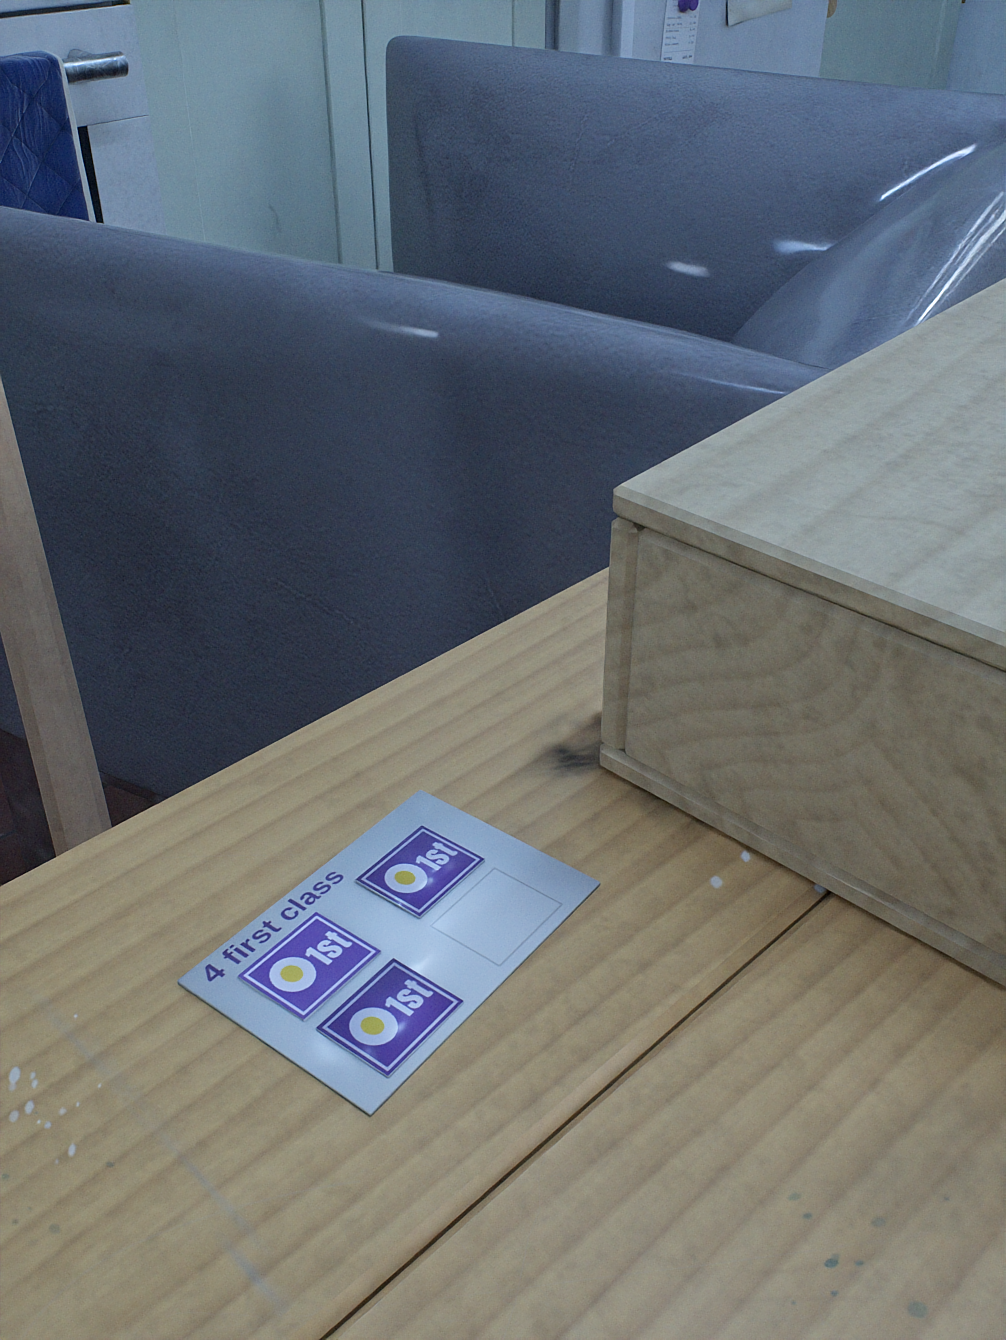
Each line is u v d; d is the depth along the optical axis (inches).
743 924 11.98
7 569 23.04
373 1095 10.37
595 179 47.61
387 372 28.03
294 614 33.01
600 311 48.45
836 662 11.08
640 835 12.95
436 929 11.82
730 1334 8.90
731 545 11.31
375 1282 9.24
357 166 62.79
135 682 37.60
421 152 52.52
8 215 31.99
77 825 25.31
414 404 28.09
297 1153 10.00
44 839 45.68
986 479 12.11
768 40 76.99
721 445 12.70
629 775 13.50
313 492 30.68
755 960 11.73
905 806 11.23
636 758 13.31
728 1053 10.79
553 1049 10.80
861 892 11.99
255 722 35.96
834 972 11.52
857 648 10.87
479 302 27.05
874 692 10.95
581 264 48.29
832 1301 9.09
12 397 34.08
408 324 27.37
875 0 87.20
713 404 24.98
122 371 31.75
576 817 13.16
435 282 28.09
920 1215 9.63
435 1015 10.98
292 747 14.07
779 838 12.49
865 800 11.50
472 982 11.32
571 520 27.58
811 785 11.85
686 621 12.04
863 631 10.76
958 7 94.00
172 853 12.70
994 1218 9.62
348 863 12.52
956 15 94.23
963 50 96.15
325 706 34.25
